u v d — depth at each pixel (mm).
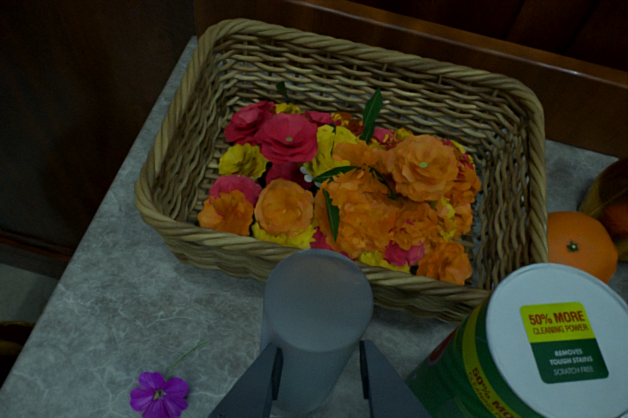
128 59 621
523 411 207
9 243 1208
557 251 394
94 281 392
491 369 212
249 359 375
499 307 220
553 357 212
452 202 411
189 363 370
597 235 396
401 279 325
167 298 391
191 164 413
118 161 814
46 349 365
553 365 210
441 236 384
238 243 327
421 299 352
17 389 351
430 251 388
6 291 1295
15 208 1058
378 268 327
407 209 381
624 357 215
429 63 421
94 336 372
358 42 465
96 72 654
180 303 390
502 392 210
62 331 372
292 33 422
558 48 472
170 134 364
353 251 386
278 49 434
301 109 476
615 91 442
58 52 640
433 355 288
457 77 423
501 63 447
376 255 382
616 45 445
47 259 1218
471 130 502
